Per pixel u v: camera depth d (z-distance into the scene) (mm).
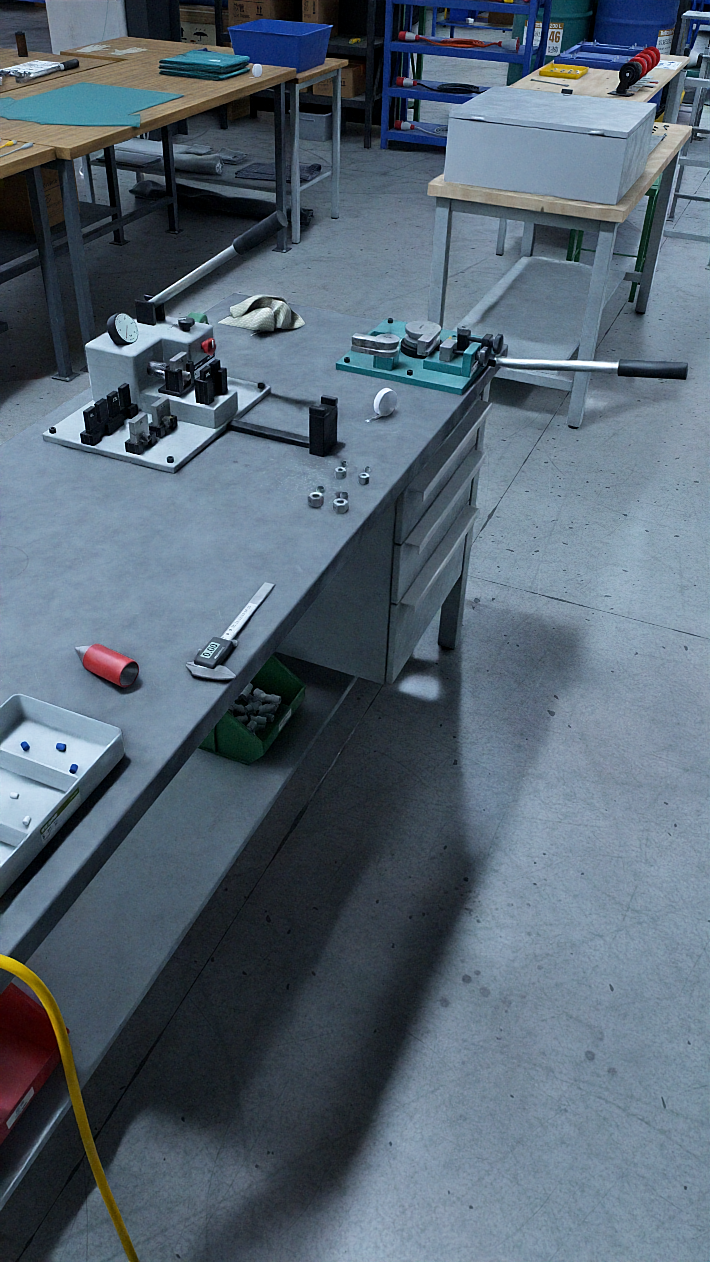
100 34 6645
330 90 7007
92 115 3916
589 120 3301
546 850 2212
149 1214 1612
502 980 1958
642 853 2212
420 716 2539
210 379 1840
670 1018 1903
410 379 2070
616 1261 1575
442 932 2040
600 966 1988
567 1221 1619
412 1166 1680
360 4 7045
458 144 3408
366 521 1674
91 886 1889
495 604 2918
